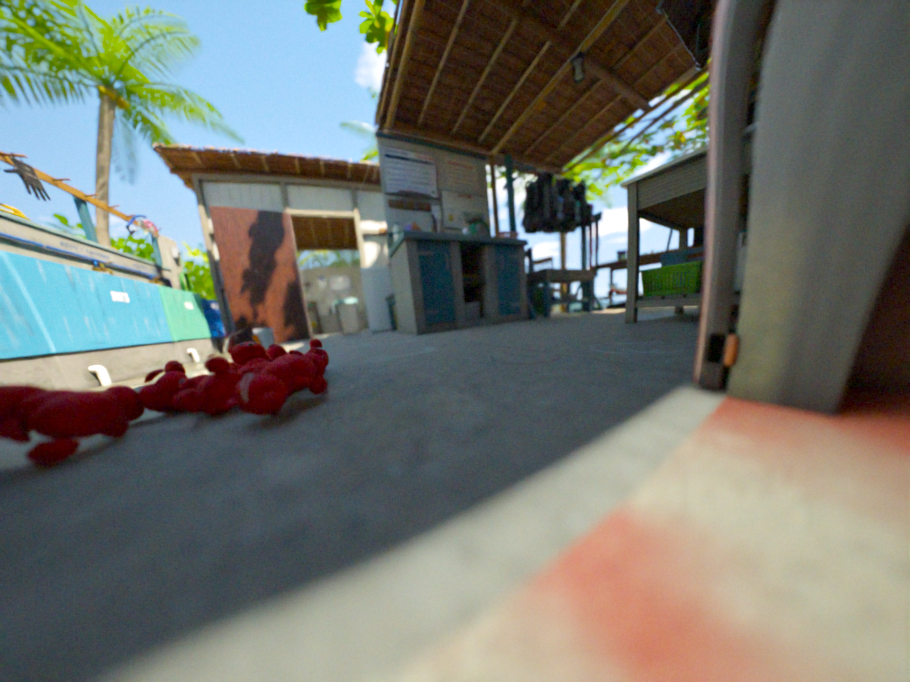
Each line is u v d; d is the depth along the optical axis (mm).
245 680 79
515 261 2203
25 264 789
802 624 76
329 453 257
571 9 1278
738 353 258
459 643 90
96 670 83
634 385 359
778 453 166
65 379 870
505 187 2561
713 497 141
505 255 2138
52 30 4510
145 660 84
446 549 136
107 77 5329
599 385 378
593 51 1561
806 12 172
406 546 140
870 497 118
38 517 171
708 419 234
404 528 154
